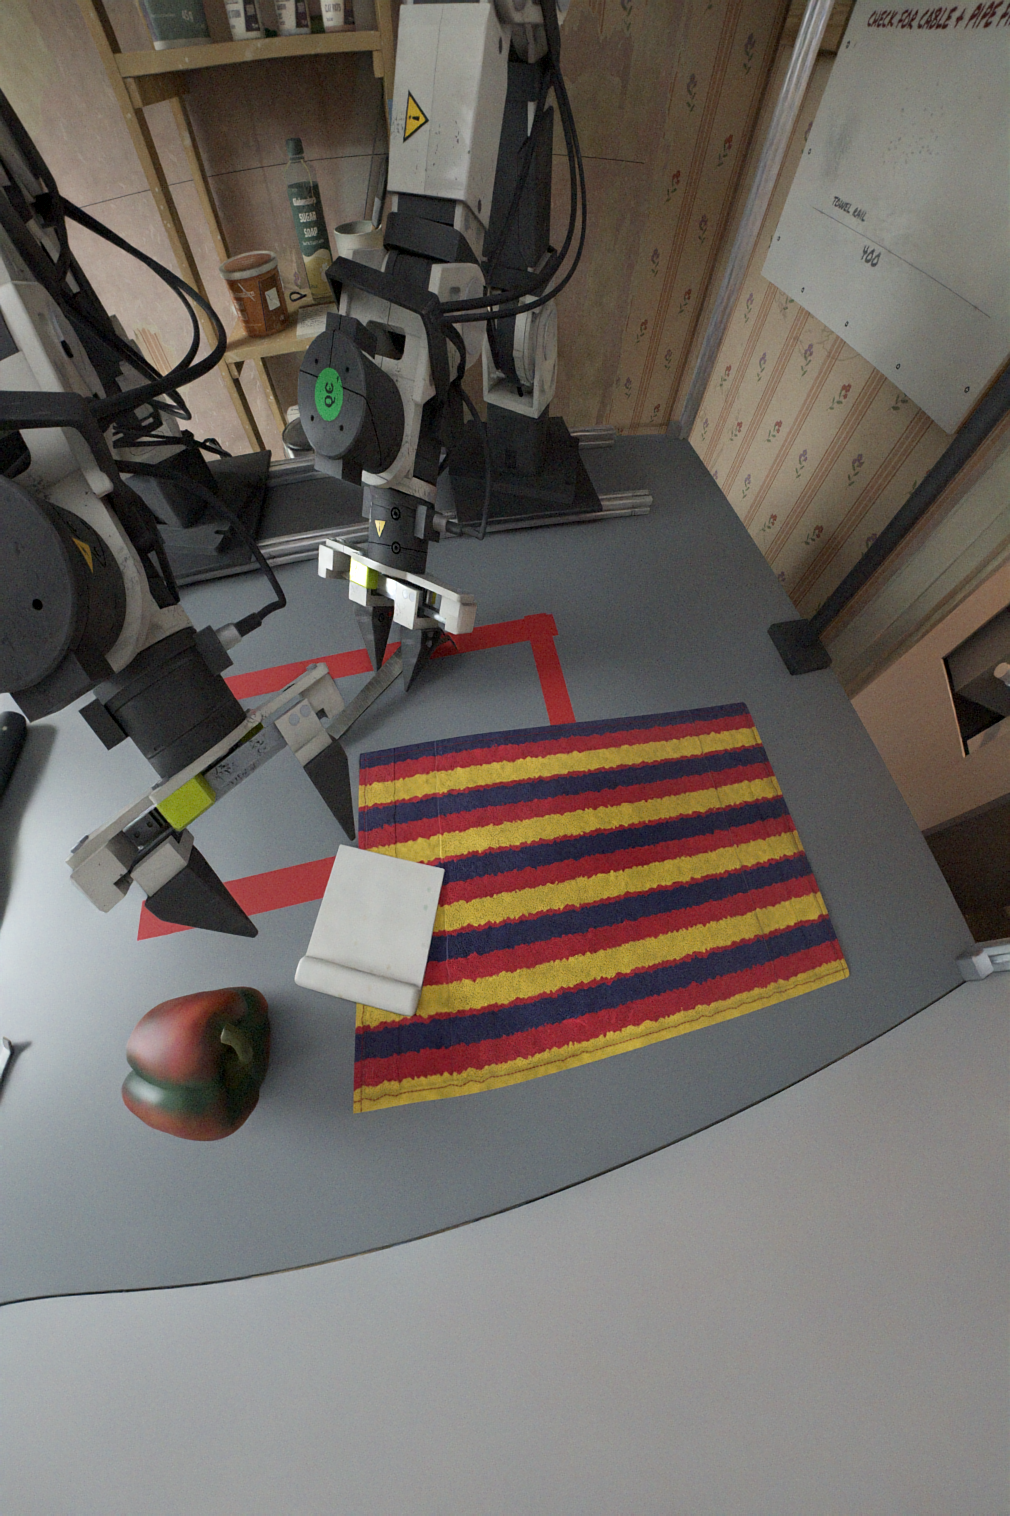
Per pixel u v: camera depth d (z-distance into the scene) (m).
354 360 0.194
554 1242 0.184
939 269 0.477
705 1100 0.254
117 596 0.130
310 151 0.635
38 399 0.099
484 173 0.209
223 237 0.670
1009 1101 0.147
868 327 0.596
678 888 0.311
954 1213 0.113
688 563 0.477
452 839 0.317
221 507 0.184
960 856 0.881
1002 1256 0.091
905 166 0.479
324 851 0.308
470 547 0.464
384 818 0.320
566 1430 0.095
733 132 0.744
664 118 0.714
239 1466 0.092
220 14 0.474
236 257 0.630
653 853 0.321
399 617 0.312
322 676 0.231
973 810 0.779
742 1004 0.277
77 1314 0.162
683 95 0.687
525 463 0.462
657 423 1.271
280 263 0.748
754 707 0.392
